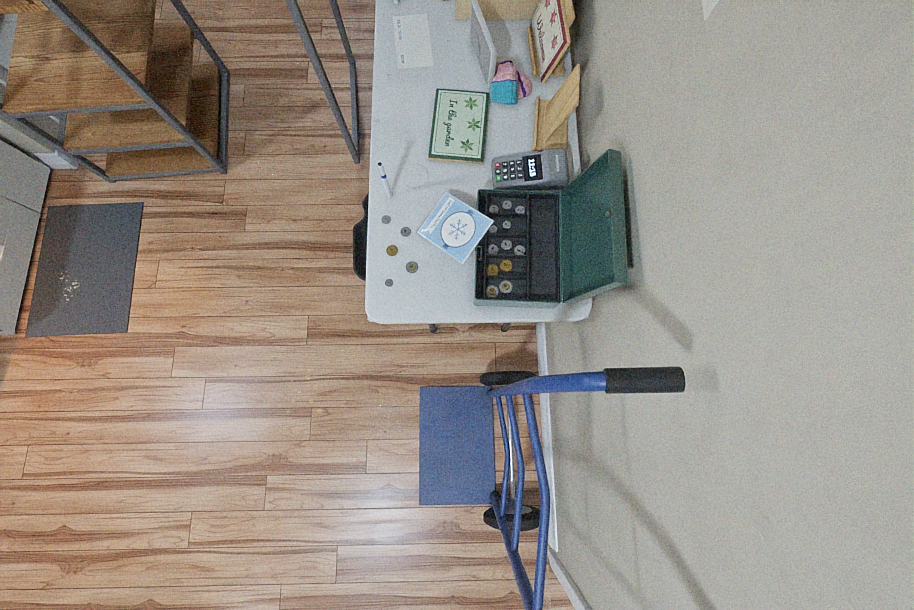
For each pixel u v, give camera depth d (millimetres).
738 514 515
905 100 320
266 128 1896
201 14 2030
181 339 1683
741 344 506
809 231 408
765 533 471
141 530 1528
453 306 967
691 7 603
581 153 1125
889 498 335
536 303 919
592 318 1052
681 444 644
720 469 549
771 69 453
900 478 327
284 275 1745
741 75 500
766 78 461
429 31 1134
